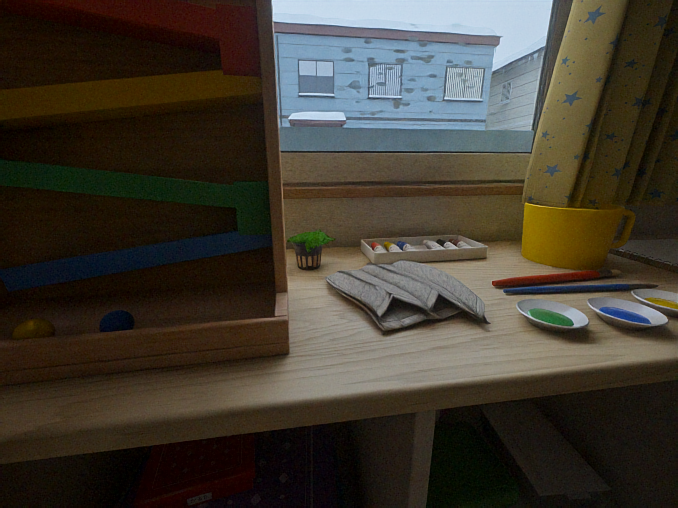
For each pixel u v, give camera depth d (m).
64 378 0.223
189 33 0.242
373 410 0.211
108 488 0.468
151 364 0.231
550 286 0.373
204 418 0.192
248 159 0.313
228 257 0.337
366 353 0.253
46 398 0.204
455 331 0.286
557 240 0.457
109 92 0.241
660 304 0.324
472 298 0.321
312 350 0.257
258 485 0.426
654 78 0.517
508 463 0.547
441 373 0.228
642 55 0.446
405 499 0.261
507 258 0.513
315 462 0.459
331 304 0.343
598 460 0.508
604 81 0.422
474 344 0.265
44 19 0.252
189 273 0.334
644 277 0.424
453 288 0.337
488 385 0.221
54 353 0.216
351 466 0.542
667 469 0.411
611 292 0.373
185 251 0.286
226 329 0.235
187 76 0.248
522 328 0.291
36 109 0.236
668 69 0.501
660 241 0.582
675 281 0.408
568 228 0.443
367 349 0.258
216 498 0.408
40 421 0.186
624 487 0.468
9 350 0.210
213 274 0.339
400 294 0.319
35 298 0.312
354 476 0.524
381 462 0.341
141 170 0.298
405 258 0.485
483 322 0.290
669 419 0.406
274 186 0.268
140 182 0.263
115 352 0.224
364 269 0.404
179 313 0.296
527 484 0.510
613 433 0.481
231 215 0.325
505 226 0.646
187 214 0.317
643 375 0.242
